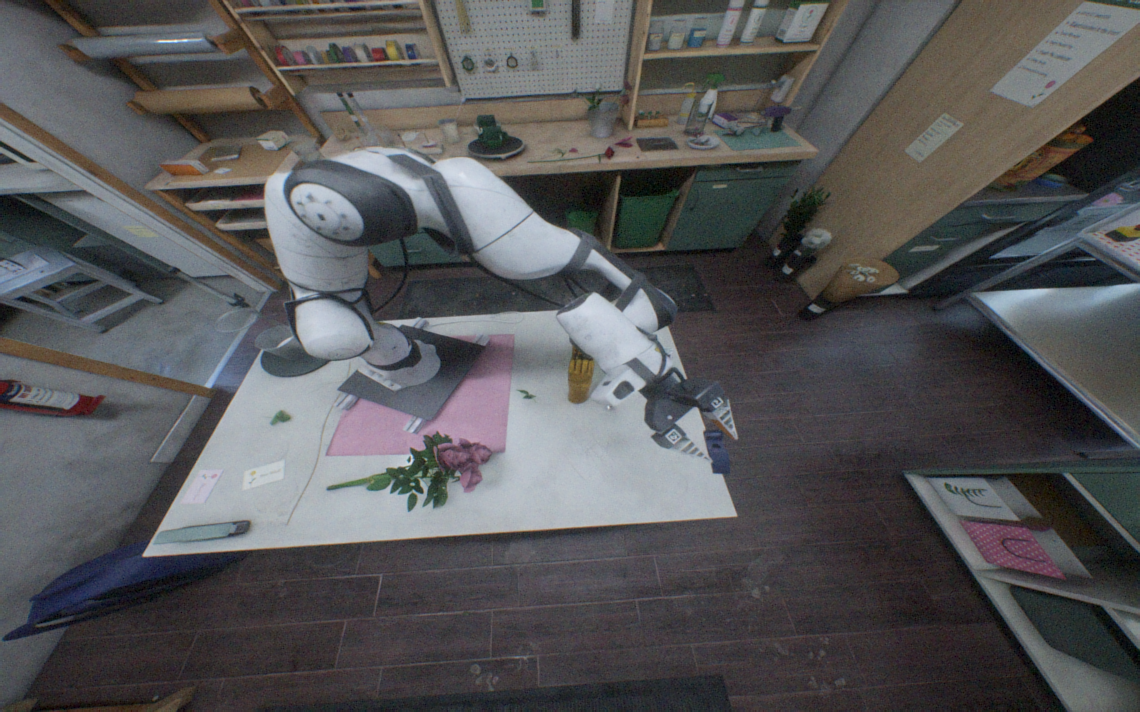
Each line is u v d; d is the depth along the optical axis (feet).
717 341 6.352
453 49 5.081
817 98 6.178
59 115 4.413
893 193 5.069
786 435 5.203
